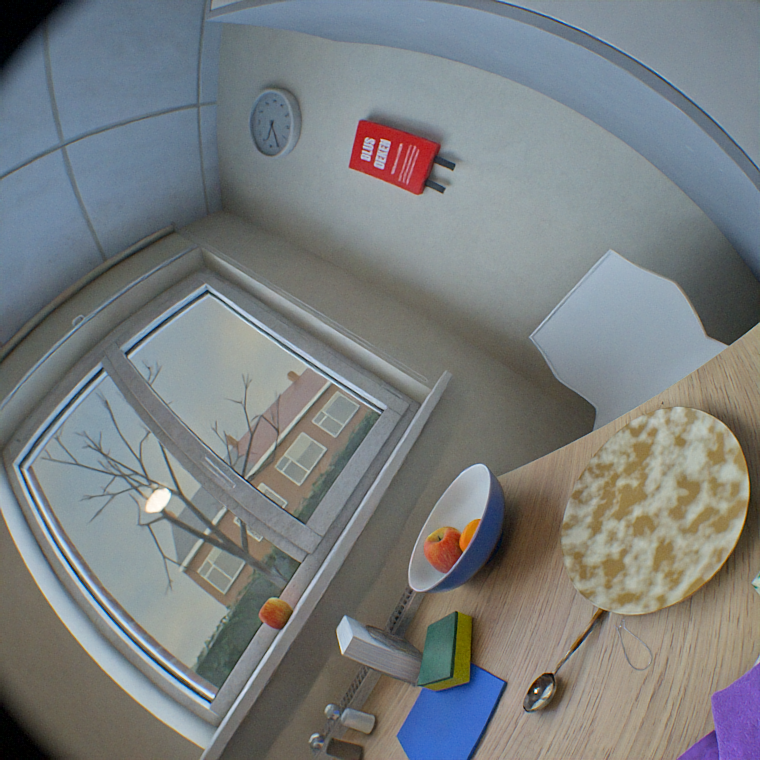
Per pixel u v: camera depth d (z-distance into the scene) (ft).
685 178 0.996
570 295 1.950
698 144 0.514
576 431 3.481
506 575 1.009
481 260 2.742
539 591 0.779
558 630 0.580
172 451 1.988
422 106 1.727
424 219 2.651
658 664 0.269
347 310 3.242
